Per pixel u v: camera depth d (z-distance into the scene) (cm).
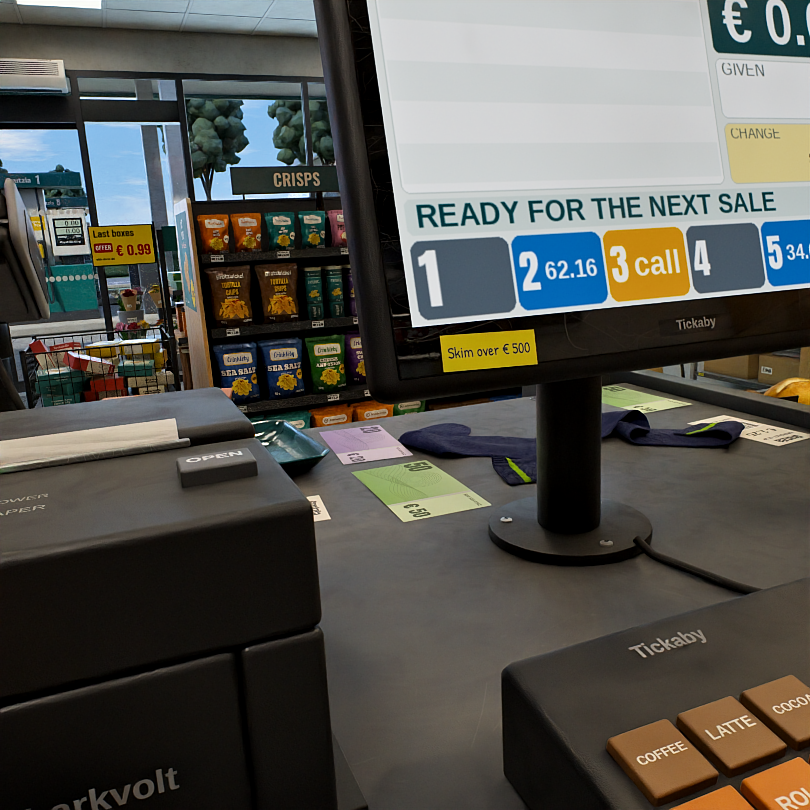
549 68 36.7
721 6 40.9
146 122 628.2
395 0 34.0
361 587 46.9
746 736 24.4
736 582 43.8
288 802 24.7
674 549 50.0
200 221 306.1
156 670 22.2
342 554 51.9
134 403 36.6
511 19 36.1
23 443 28.4
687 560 48.2
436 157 34.3
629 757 23.6
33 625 20.5
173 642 22.1
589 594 44.5
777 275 41.4
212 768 23.4
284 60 652.5
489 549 51.5
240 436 31.3
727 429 72.1
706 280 39.6
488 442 76.5
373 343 33.4
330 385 329.2
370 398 370.6
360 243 33.4
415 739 32.5
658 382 97.4
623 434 75.3
